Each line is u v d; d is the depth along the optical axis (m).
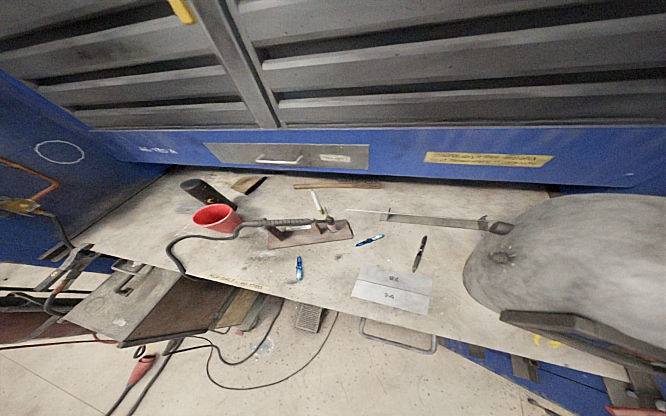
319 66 0.300
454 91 0.303
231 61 0.311
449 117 0.330
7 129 0.522
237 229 0.461
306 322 1.099
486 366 0.622
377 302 0.409
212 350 1.096
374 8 0.229
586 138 0.303
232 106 0.410
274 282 0.472
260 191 0.717
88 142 0.662
